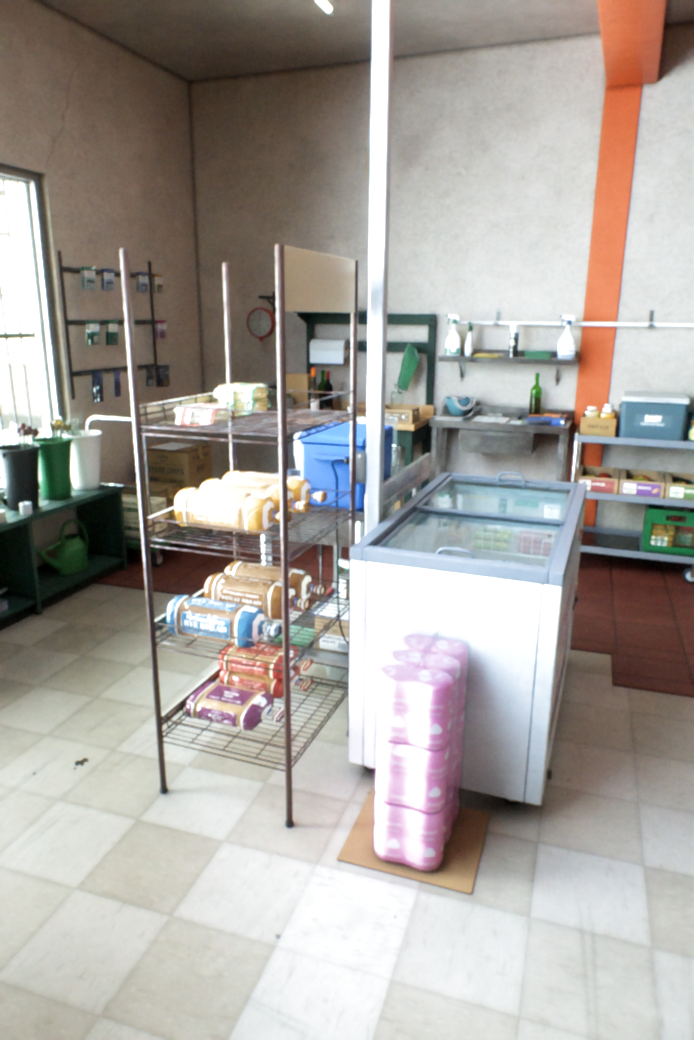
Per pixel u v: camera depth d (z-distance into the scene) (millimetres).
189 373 5563
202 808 2364
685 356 4500
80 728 2815
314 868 2111
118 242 4647
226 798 2414
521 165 4548
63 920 1923
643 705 3015
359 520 2650
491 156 4595
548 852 2182
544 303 4709
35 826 2275
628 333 4580
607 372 4674
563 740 2761
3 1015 1661
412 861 2090
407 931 1897
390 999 1708
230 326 2514
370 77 4728
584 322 4577
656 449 4698
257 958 1814
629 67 3930
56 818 2312
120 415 4847
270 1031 1629
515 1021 1657
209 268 5480
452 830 2262
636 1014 1676
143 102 4730
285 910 1961
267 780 2509
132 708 2961
